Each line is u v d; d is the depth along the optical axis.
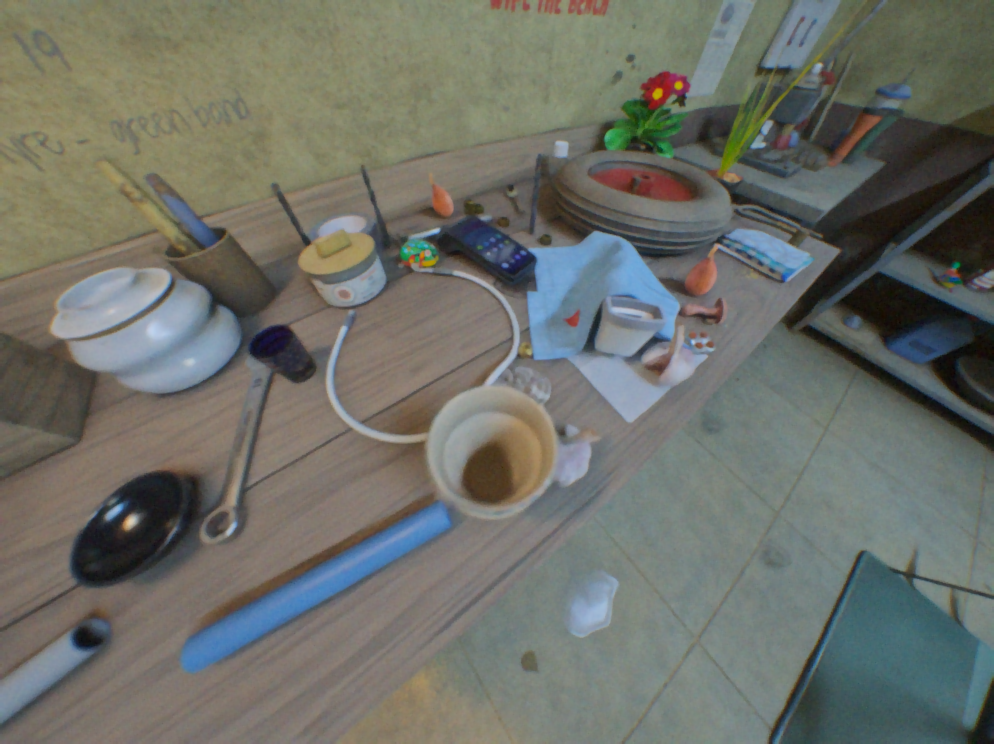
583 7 0.458
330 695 0.163
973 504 0.963
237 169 0.357
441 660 0.750
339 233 0.334
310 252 0.348
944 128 0.988
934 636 0.623
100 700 0.155
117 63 0.245
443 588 0.199
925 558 0.864
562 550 0.918
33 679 0.145
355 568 0.186
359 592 0.196
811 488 1.018
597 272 0.403
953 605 0.783
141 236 0.341
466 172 0.543
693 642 0.765
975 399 1.085
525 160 0.601
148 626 0.179
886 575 0.787
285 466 0.253
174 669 0.166
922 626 0.650
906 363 1.248
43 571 0.195
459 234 0.411
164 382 0.267
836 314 1.442
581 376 0.311
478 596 0.196
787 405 1.241
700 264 0.354
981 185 0.822
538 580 0.868
